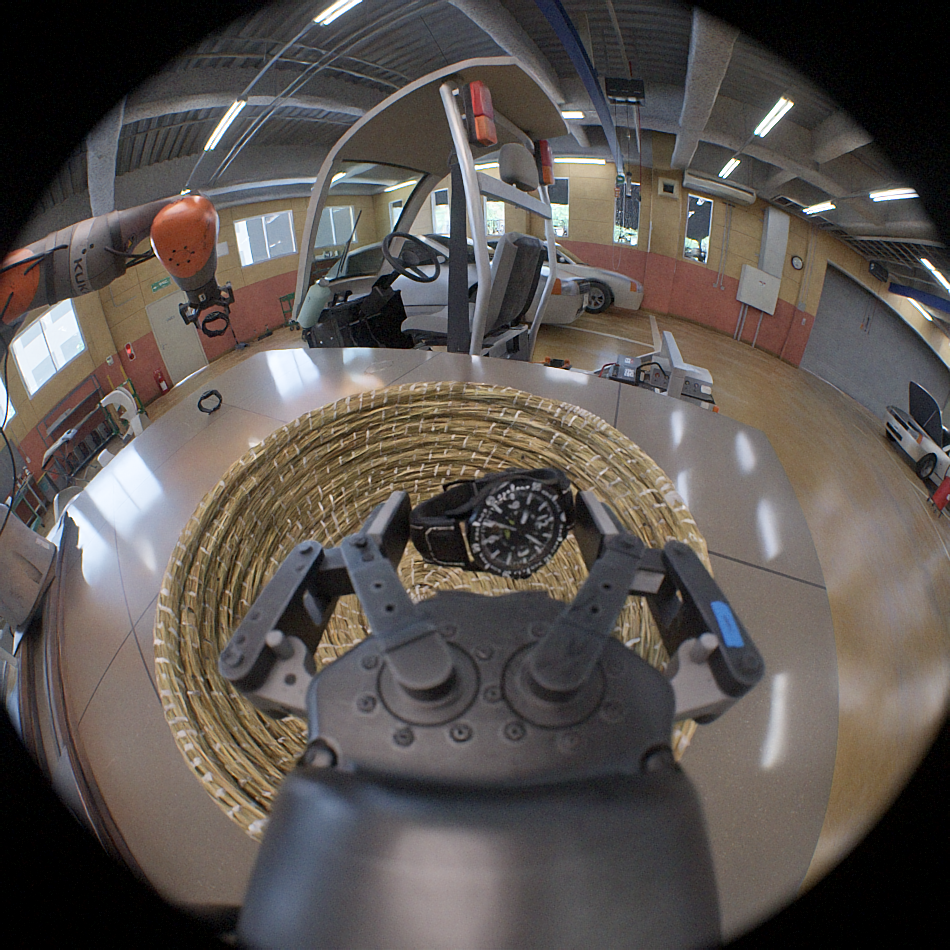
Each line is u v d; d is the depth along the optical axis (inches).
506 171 23.29
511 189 24.72
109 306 71.03
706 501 11.85
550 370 22.95
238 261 163.65
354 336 63.46
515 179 24.37
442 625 2.59
